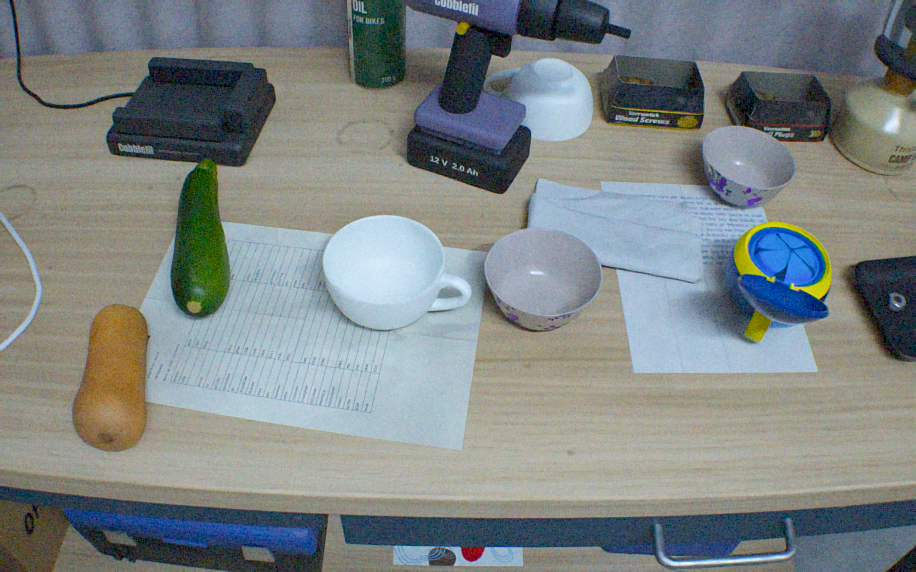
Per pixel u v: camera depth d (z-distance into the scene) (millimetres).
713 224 794
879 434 634
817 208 819
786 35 987
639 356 684
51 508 1222
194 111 841
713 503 607
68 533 1277
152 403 635
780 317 590
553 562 1295
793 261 670
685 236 766
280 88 921
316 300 713
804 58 998
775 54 1005
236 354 670
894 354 684
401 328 695
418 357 676
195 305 654
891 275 749
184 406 634
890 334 703
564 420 641
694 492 599
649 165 851
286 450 613
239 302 708
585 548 1312
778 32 974
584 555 1304
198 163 790
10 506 1093
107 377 586
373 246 717
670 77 922
